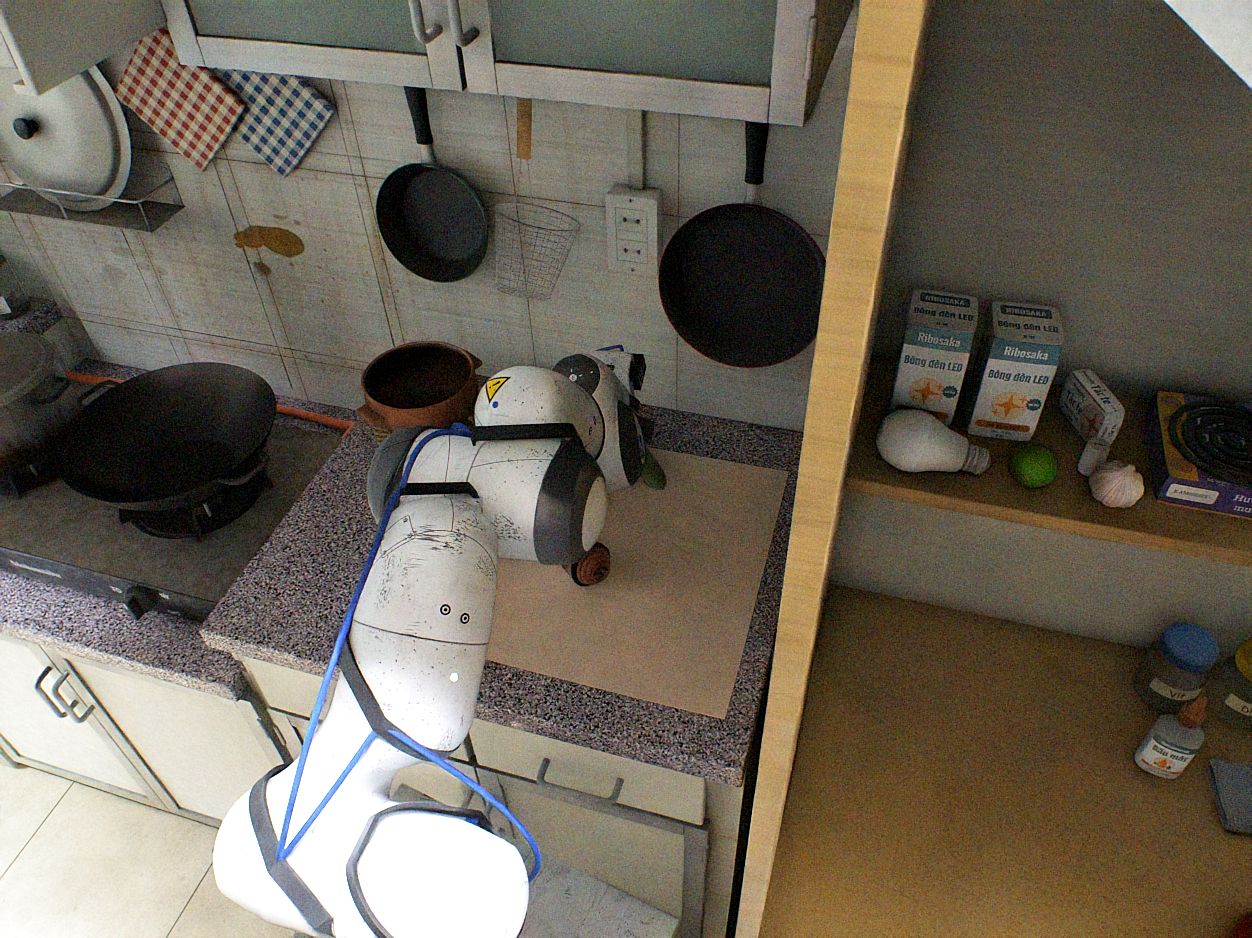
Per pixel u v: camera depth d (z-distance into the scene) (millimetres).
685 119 1242
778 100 846
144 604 1410
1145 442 939
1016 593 1238
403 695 705
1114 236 884
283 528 1409
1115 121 816
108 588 1442
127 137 1486
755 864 695
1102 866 1030
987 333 906
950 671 1218
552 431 850
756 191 1242
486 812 1366
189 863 1892
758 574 1326
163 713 1562
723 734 1148
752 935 788
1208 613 1165
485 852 710
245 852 712
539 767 1274
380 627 714
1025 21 784
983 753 1133
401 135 1383
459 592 725
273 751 1515
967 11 791
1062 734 1148
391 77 942
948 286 969
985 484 900
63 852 1911
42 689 1545
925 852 1047
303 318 1704
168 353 1884
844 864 1040
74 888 1857
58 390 1499
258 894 705
